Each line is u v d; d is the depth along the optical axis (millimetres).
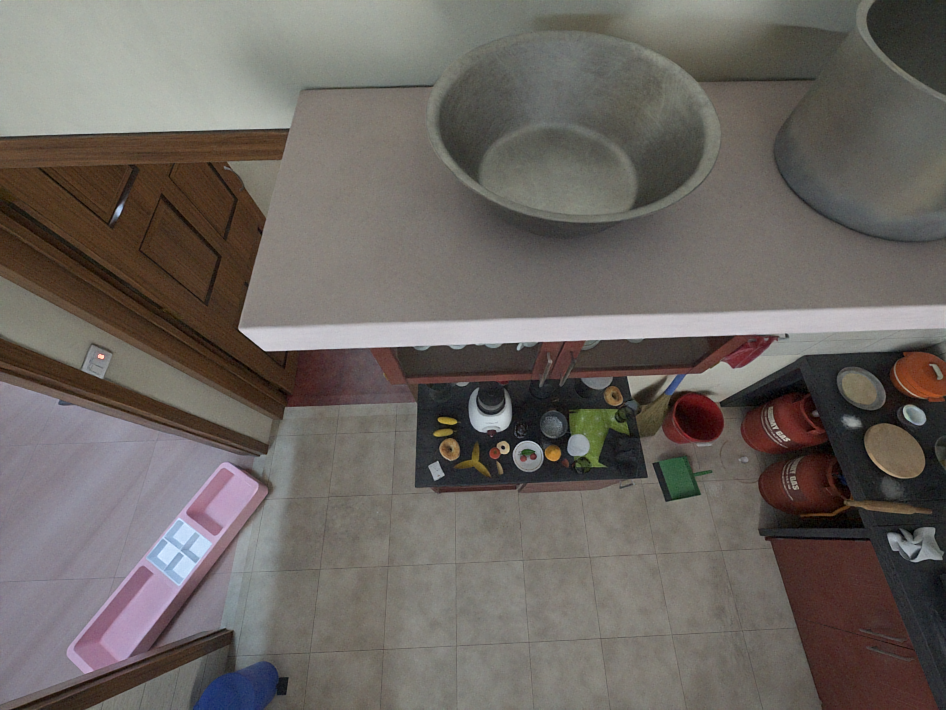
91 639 2052
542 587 2249
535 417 1821
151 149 794
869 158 495
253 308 506
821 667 1959
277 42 640
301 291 517
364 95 694
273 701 2025
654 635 2153
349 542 2344
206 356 1920
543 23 631
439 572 2279
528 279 527
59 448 2573
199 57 654
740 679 2071
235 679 1817
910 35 571
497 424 1685
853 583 1775
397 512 2417
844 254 547
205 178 1919
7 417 2660
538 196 591
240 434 2282
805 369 1965
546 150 634
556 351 1044
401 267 535
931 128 439
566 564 2299
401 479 2500
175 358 1727
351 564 2295
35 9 585
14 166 815
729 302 513
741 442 2609
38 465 2526
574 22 631
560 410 1836
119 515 2401
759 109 683
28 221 1166
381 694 2040
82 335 1389
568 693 2045
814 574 1986
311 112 674
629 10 619
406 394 2743
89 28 610
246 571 2277
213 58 657
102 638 2106
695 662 2102
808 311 511
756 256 545
